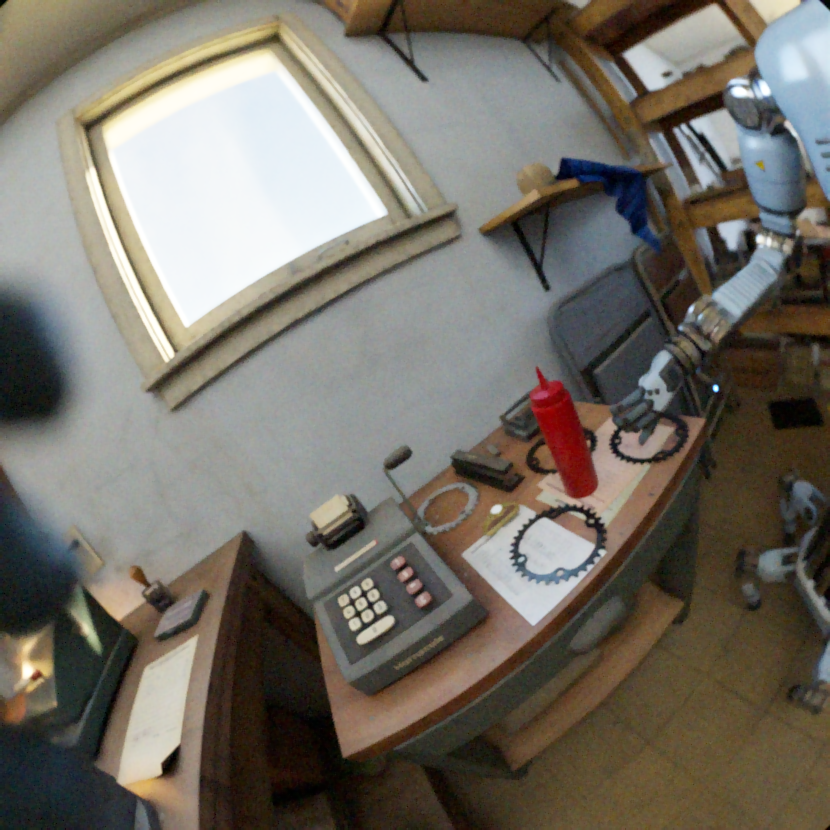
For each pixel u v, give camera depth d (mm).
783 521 546
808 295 575
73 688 161
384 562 396
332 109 555
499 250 706
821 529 250
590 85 773
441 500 622
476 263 689
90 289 404
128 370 466
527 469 558
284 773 426
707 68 328
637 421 371
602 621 308
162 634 324
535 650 294
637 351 760
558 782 397
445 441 719
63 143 256
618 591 334
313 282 564
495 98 643
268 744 470
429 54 552
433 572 362
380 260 602
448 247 661
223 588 397
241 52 417
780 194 193
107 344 440
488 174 670
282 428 593
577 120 758
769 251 278
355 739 248
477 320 708
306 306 566
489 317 718
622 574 329
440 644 317
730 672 370
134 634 380
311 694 686
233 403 554
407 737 253
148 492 505
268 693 640
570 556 351
